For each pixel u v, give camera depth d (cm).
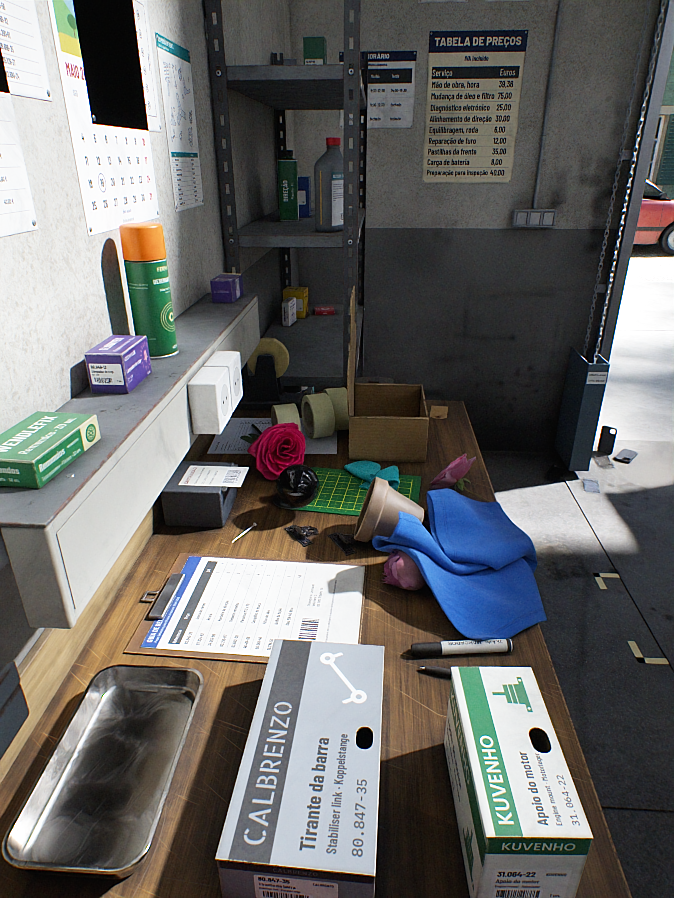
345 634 84.1
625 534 265.8
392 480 120.9
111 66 88.7
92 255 84.5
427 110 270.3
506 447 340.6
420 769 65.9
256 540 105.5
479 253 295.8
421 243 295.5
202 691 75.6
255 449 125.8
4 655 66.4
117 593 92.7
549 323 308.6
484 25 255.4
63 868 53.8
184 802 62.6
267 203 215.8
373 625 86.2
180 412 87.6
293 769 59.2
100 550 62.8
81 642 81.7
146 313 91.7
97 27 84.1
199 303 131.7
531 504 289.1
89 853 57.8
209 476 111.0
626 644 205.7
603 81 261.5
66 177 77.0
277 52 228.3
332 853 52.0
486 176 280.5
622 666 196.8
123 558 94.9
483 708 58.9
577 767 66.1
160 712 72.5
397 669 78.8
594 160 275.0
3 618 66.1
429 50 260.4
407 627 85.9
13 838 56.9
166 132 112.3
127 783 64.3
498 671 63.2
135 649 81.7
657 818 151.5
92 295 84.8
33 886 55.4
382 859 57.4
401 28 257.7
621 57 257.3
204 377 92.5
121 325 94.7
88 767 66.0
